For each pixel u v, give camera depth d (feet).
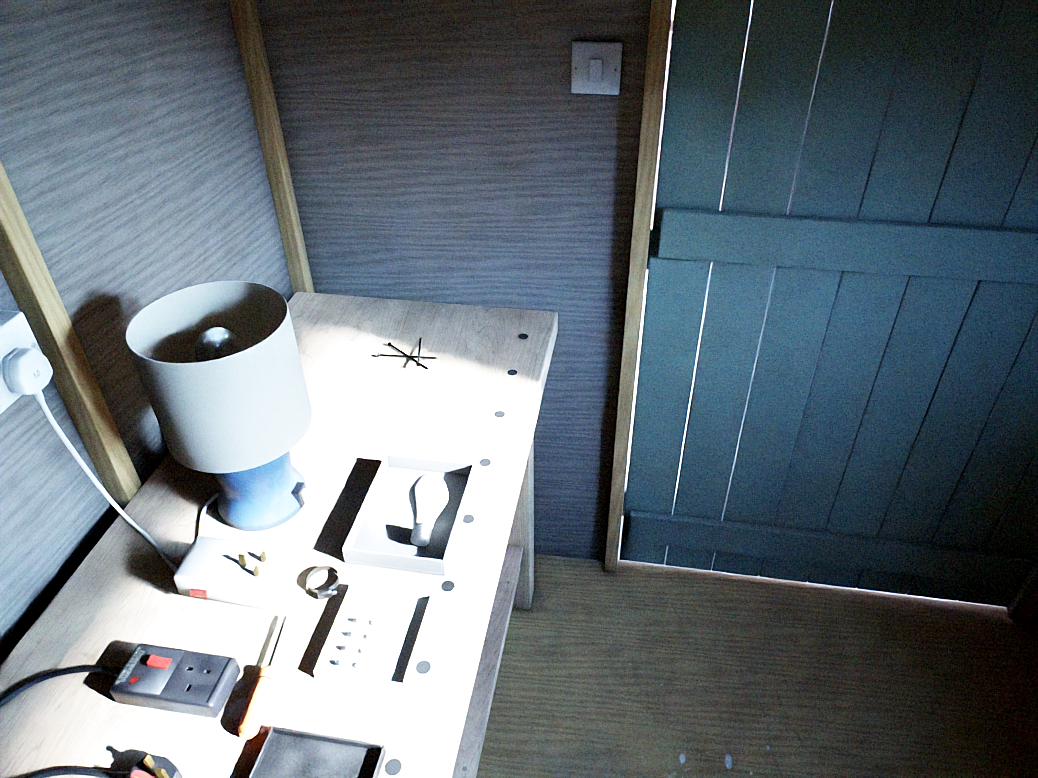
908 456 5.657
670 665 6.057
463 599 3.225
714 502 6.230
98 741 2.748
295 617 3.162
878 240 4.624
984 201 4.447
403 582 3.299
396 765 2.667
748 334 5.238
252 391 3.001
